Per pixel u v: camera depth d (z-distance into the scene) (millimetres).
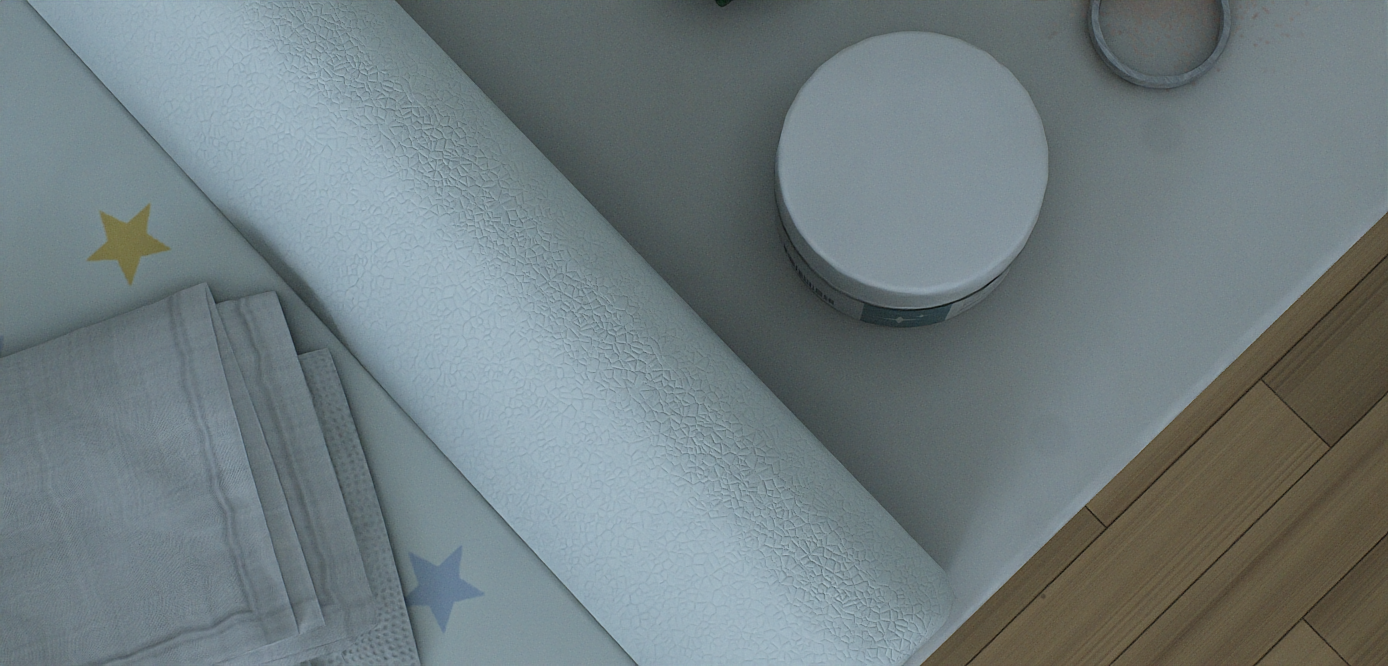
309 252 499
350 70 476
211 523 486
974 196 475
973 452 515
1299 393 1409
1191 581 1389
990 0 536
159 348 495
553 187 473
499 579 493
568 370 464
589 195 532
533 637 490
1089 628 1387
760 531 452
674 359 460
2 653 477
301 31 478
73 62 522
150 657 481
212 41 491
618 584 481
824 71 482
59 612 482
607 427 463
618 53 538
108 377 494
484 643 490
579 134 535
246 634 480
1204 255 521
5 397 494
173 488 487
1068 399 516
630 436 461
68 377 495
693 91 535
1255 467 1401
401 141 472
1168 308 519
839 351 521
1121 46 532
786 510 452
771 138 532
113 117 519
